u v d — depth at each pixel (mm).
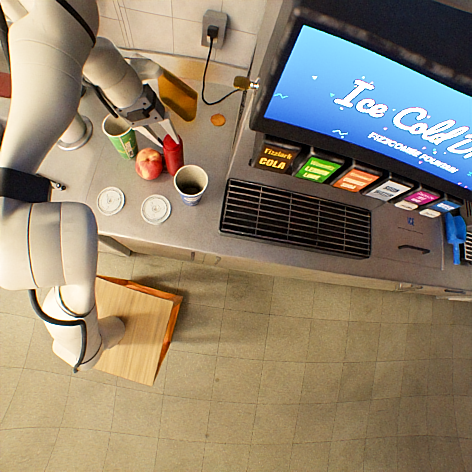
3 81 752
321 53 225
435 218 999
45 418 1249
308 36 208
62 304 309
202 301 1605
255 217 811
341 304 1782
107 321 693
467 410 1804
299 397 1579
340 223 868
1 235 185
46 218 211
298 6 187
